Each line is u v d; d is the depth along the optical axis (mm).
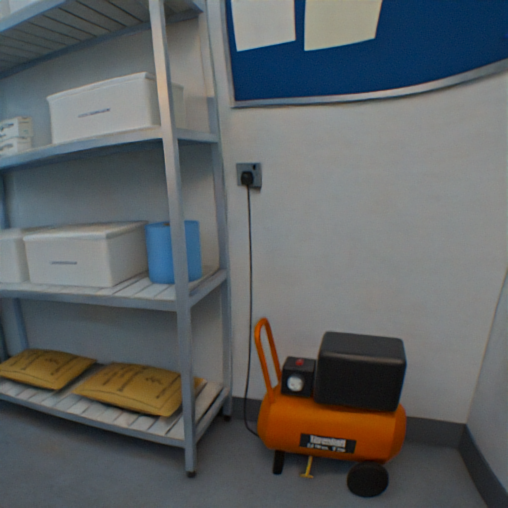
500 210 1082
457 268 1180
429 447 1379
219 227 1542
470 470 1227
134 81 1154
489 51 996
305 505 1239
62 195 1881
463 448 1298
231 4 1233
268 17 1193
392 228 1254
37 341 2280
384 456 1160
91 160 1747
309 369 1284
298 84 1232
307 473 1280
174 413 1600
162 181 1627
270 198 1444
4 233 1801
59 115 1320
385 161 1192
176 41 1384
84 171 1782
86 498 1411
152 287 1407
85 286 1505
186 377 1336
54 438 1800
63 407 1712
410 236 1229
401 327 1340
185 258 1225
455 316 1227
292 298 1528
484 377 1199
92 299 1419
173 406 1552
